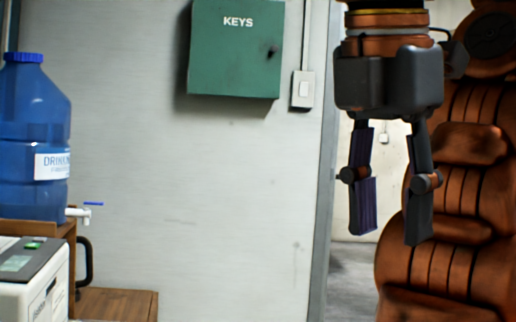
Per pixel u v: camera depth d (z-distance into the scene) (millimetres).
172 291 2367
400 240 638
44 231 1552
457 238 591
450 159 613
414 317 589
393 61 480
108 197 2324
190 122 2330
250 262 2383
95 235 2329
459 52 563
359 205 539
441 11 6905
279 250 2389
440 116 643
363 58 473
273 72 2253
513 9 637
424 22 487
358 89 480
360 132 531
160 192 2338
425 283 613
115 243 2337
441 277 601
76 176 2309
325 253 2406
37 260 990
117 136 2311
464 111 627
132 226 2338
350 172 539
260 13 2235
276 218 2380
